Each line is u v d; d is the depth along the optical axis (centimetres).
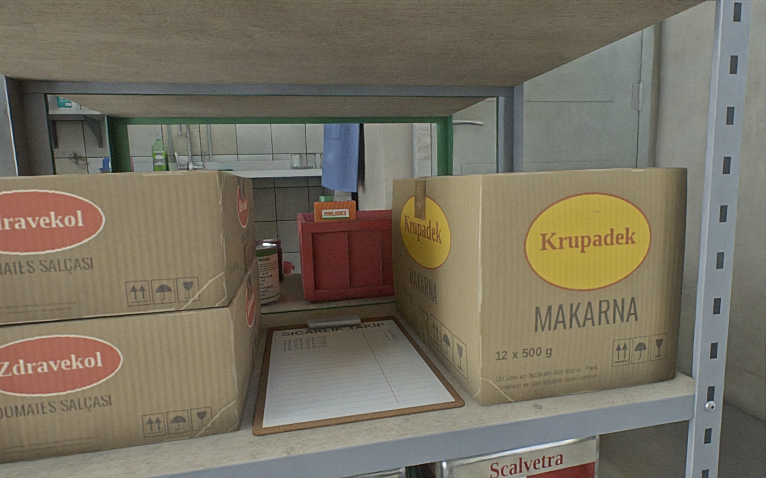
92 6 41.7
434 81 77.6
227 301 39.9
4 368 36.8
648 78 158.8
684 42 153.9
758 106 131.0
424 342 61.8
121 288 37.7
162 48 54.7
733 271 141.3
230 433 41.5
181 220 38.0
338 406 45.2
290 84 76.1
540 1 44.1
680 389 47.1
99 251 37.0
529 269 43.4
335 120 114.2
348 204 90.5
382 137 147.1
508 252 42.8
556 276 44.1
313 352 60.1
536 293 43.9
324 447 38.8
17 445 37.8
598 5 45.6
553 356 45.3
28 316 36.6
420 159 145.1
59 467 37.2
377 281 88.3
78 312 37.3
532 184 42.7
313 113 107.4
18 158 67.0
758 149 131.7
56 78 67.1
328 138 184.0
